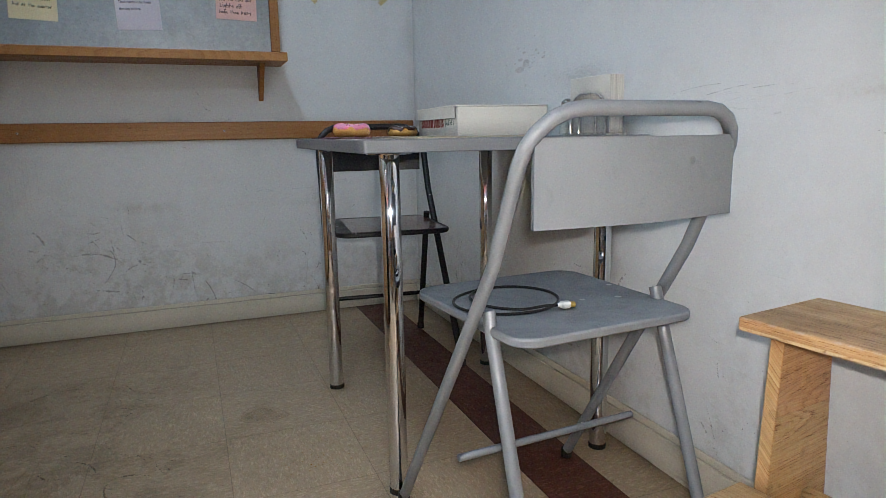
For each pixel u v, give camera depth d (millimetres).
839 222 997
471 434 1609
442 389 1089
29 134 2277
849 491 1018
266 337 2417
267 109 2575
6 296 2345
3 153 2271
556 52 1707
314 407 1786
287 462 1487
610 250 1441
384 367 2083
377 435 1613
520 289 1209
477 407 1767
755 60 1118
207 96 2485
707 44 1217
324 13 2596
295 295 2731
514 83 1936
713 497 876
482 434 1608
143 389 1935
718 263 1236
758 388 1170
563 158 833
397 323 1276
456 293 1187
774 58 1082
